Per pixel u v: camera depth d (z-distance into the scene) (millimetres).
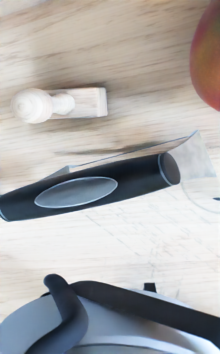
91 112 439
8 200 372
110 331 150
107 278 494
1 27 483
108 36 439
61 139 482
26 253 530
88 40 448
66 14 451
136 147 451
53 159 491
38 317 164
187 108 423
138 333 151
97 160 453
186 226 447
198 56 336
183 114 426
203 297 455
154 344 127
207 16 334
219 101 337
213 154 422
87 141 470
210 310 455
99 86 453
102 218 482
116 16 432
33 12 465
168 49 419
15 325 166
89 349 123
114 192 332
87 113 441
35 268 529
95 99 435
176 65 419
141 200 460
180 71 419
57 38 460
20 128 499
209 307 455
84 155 475
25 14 469
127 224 472
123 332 150
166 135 436
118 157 460
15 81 489
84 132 470
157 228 459
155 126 439
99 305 165
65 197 347
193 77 348
